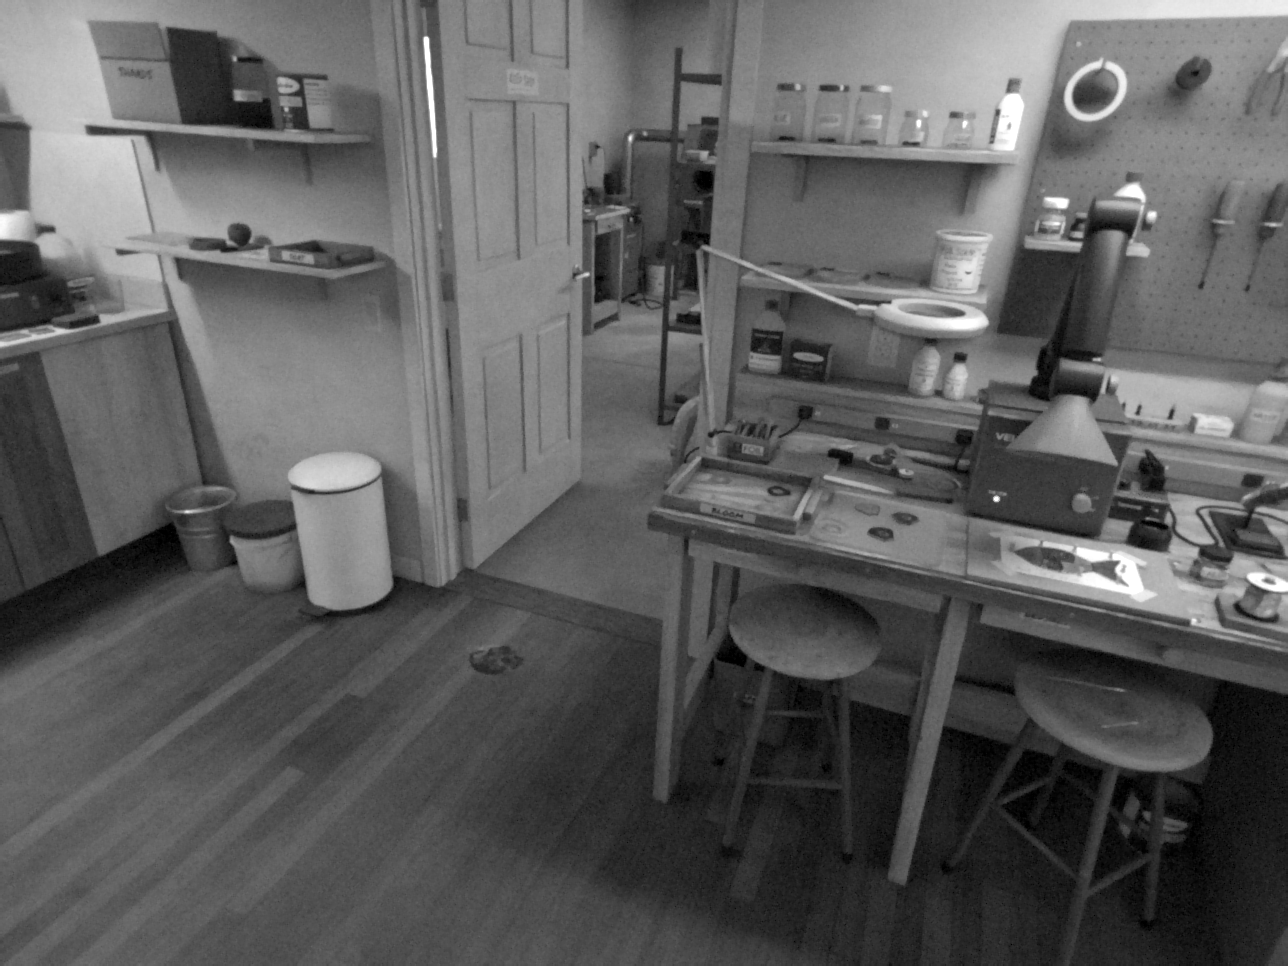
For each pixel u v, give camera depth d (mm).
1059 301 1783
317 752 2133
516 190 2763
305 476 2523
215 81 2334
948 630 1551
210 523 2843
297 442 2872
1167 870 1901
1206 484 1749
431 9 2229
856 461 1857
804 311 2024
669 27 7124
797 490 1699
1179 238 1662
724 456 1869
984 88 1711
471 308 2628
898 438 1957
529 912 1735
